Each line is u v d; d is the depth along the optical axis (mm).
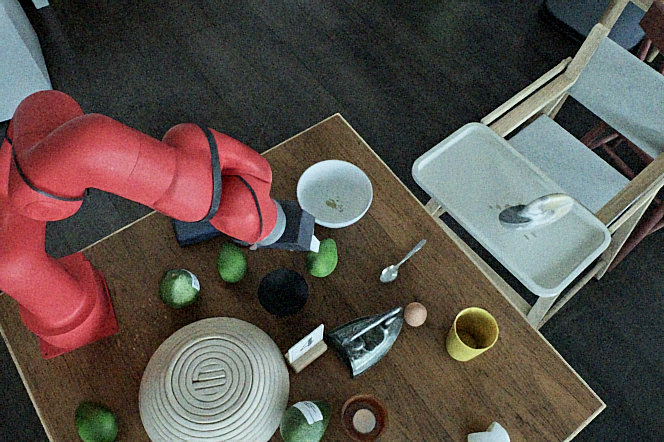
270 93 2227
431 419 918
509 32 2476
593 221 1127
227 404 838
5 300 983
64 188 595
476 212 1137
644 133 1297
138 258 1037
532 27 2500
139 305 991
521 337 997
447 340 962
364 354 927
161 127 2114
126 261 1033
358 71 2311
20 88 1991
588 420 931
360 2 2527
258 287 1020
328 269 996
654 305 1846
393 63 2344
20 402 1594
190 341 883
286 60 2322
